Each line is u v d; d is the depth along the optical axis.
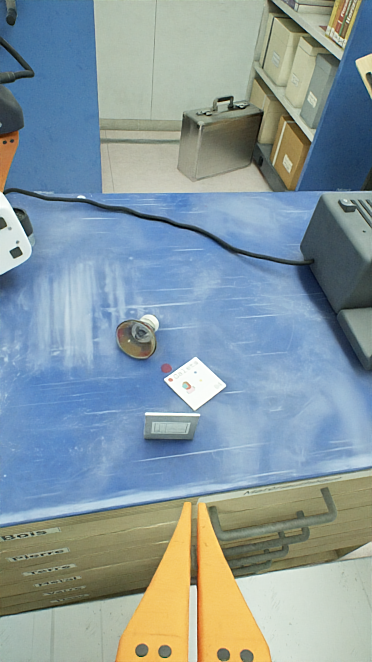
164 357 0.482
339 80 1.715
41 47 1.439
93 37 1.444
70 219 0.629
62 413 0.423
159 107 2.671
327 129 1.875
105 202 0.666
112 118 2.670
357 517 0.678
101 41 2.337
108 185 2.305
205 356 0.489
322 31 1.837
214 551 0.184
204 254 0.609
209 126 2.182
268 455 0.417
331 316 0.554
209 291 0.560
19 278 0.538
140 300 0.536
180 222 0.653
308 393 0.471
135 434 0.417
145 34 2.350
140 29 2.327
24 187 1.823
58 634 0.356
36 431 0.408
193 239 0.629
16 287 0.528
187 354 0.488
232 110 2.290
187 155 2.330
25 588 0.627
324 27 1.873
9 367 0.451
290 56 2.183
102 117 2.654
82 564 0.573
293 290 0.579
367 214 0.522
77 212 0.642
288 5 2.080
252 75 2.577
